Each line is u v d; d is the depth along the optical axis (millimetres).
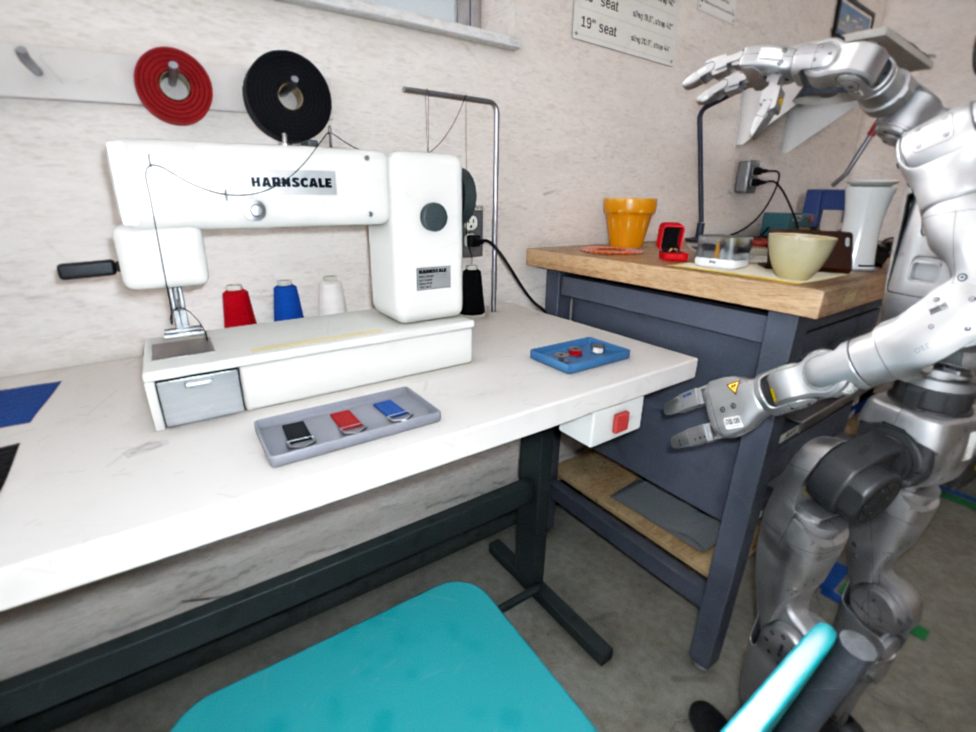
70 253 710
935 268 526
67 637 858
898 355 460
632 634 1131
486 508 1067
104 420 558
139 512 394
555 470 1406
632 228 1214
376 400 615
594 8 1127
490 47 1009
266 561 1056
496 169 1016
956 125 429
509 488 1111
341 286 892
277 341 624
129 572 892
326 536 1129
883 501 588
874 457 583
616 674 1032
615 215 1218
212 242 819
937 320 431
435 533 998
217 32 735
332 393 646
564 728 512
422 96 956
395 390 629
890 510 736
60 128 661
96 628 884
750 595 1242
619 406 715
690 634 1129
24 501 403
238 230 837
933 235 444
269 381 591
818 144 1986
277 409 595
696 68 1403
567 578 1305
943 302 429
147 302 788
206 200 525
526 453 1141
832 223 2298
